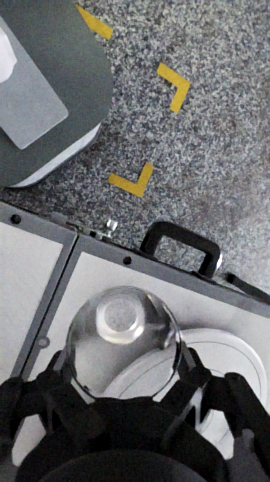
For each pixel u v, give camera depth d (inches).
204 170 41.08
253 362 15.43
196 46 36.50
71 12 22.06
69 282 12.73
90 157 36.17
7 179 23.67
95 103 24.15
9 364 12.88
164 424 4.06
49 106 22.88
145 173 38.65
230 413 5.57
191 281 14.55
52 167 31.07
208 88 38.29
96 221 38.43
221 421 15.87
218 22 36.54
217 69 38.00
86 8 32.08
